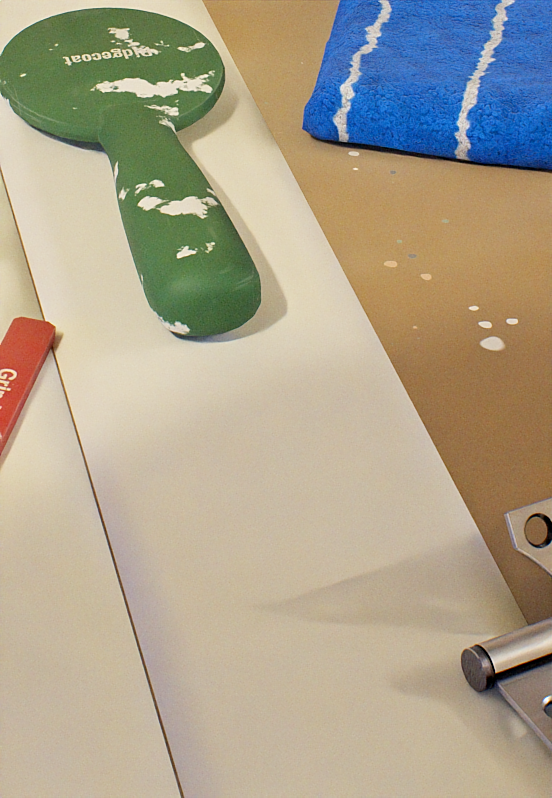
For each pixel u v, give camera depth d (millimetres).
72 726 464
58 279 618
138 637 489
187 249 591
